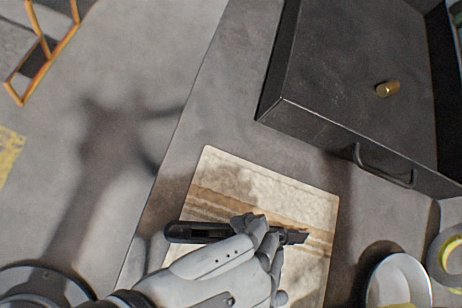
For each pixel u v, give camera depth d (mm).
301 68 456
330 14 527
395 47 577
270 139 417
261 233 217
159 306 156
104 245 1077
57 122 1139
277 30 487
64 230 1040
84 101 1204
